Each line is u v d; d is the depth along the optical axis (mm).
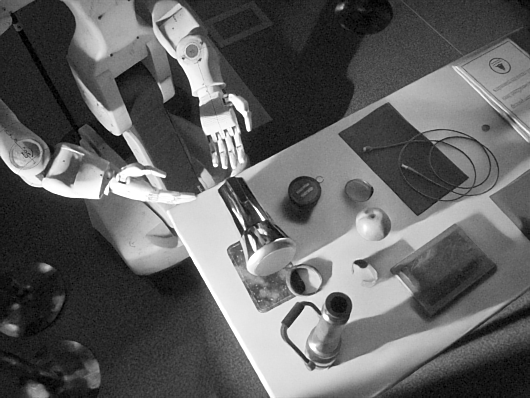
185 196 1005
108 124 1237
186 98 2267
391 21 2514
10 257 1910
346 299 692
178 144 1397
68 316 1790
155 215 1560
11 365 1323
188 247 1108
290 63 2385
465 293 1043
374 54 2403
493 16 2525
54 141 2181
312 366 907
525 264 1072
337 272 1071
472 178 1182
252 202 1058
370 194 1139
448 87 1324
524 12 2541
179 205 1161
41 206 2019
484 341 1717
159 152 1361
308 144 1241
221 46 2450
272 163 1215
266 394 1647
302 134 2175
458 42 2433
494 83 1309
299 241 1109
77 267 1884
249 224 1024
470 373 1666
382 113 1282
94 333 1758
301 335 1006
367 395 947
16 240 1945
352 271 1051
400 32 2474
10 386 1670
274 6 2587
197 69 1016
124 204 1581
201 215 1147
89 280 1857
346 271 1072
